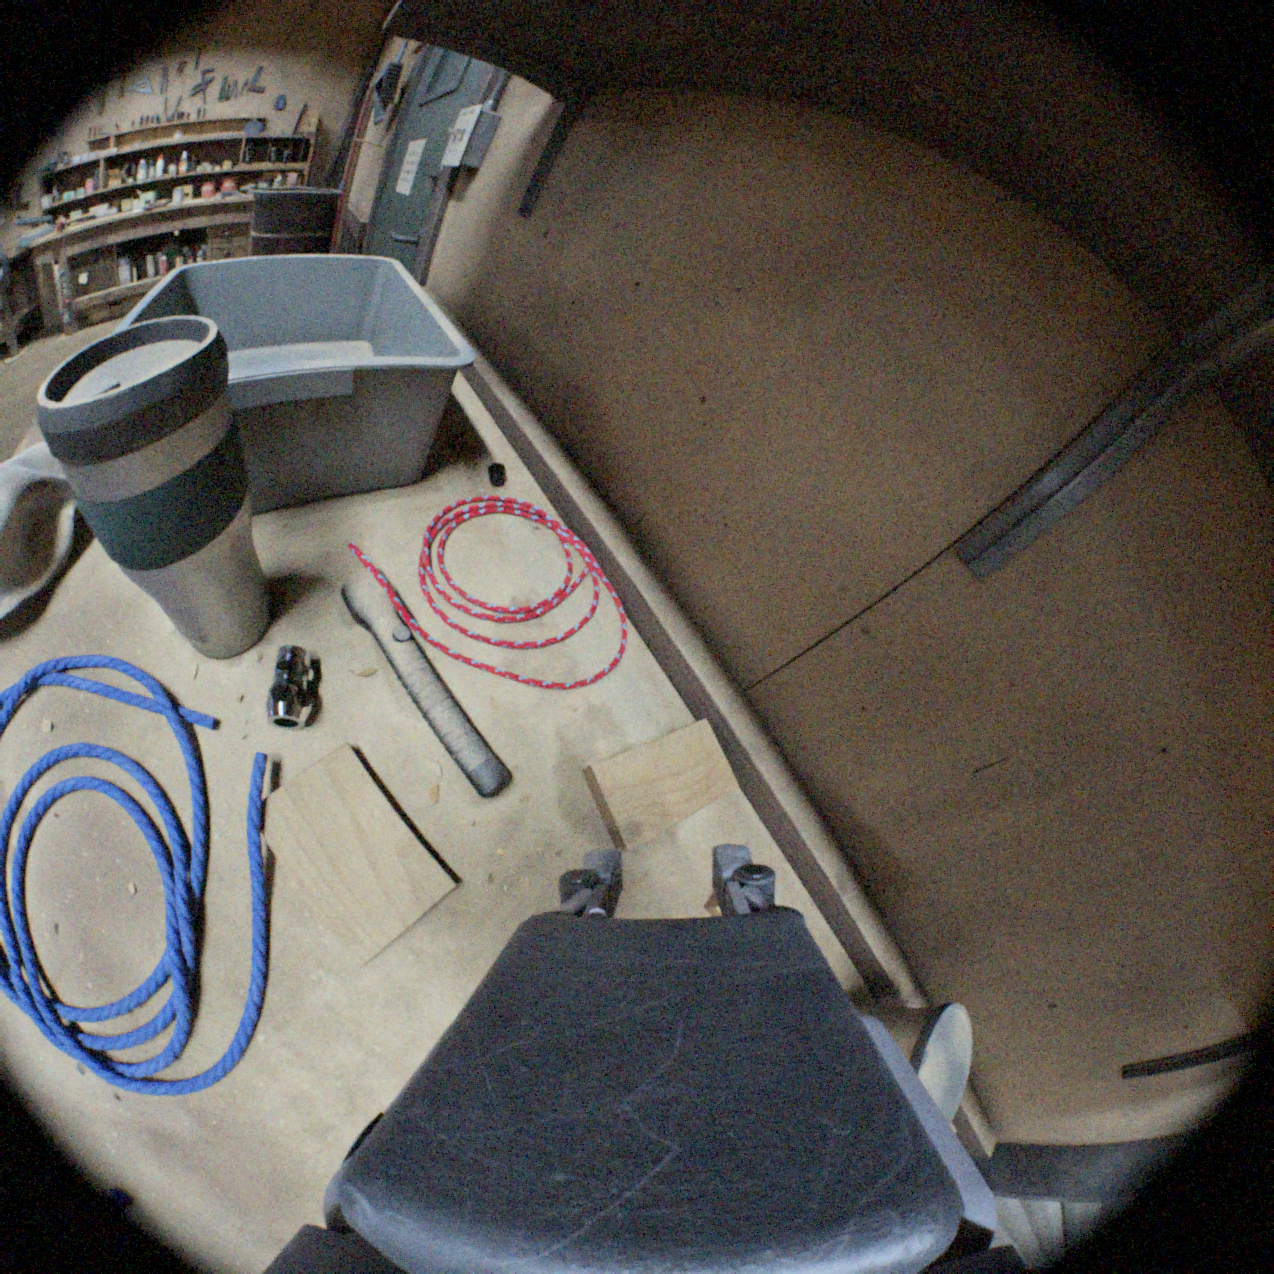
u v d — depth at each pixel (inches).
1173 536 2.75
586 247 10.98
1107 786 4.53
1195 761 2.53
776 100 4.07
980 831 7.41
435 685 8.33
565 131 8.59
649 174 7.88
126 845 3.36
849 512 8.54
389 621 8.41
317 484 9.33
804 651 10.81
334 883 5.49
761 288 7.74
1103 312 2.34
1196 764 2.50
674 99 5.60
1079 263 2.18
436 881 6.51
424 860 6.63
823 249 6.13
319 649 8.08
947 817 8.17
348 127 39.02
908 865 9.31
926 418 6.36
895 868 9.68
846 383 7.39
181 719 5.38
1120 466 3.35
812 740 11.19
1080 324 2.89
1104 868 4.36
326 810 6.14
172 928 3.03
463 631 10.17
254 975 3.69
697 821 10.58
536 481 15.39
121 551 2.95
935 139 2.43
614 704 11.38
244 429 6.20
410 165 19.72
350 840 6.10
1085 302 2.55
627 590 13.30
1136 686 3.91
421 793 7.73
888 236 4.92
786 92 3.53
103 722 4.00
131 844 3.46
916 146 3.02
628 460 13.36
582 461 15.15
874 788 9.87
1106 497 3.83
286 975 4.20
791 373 8.27
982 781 7.28
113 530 2.63
